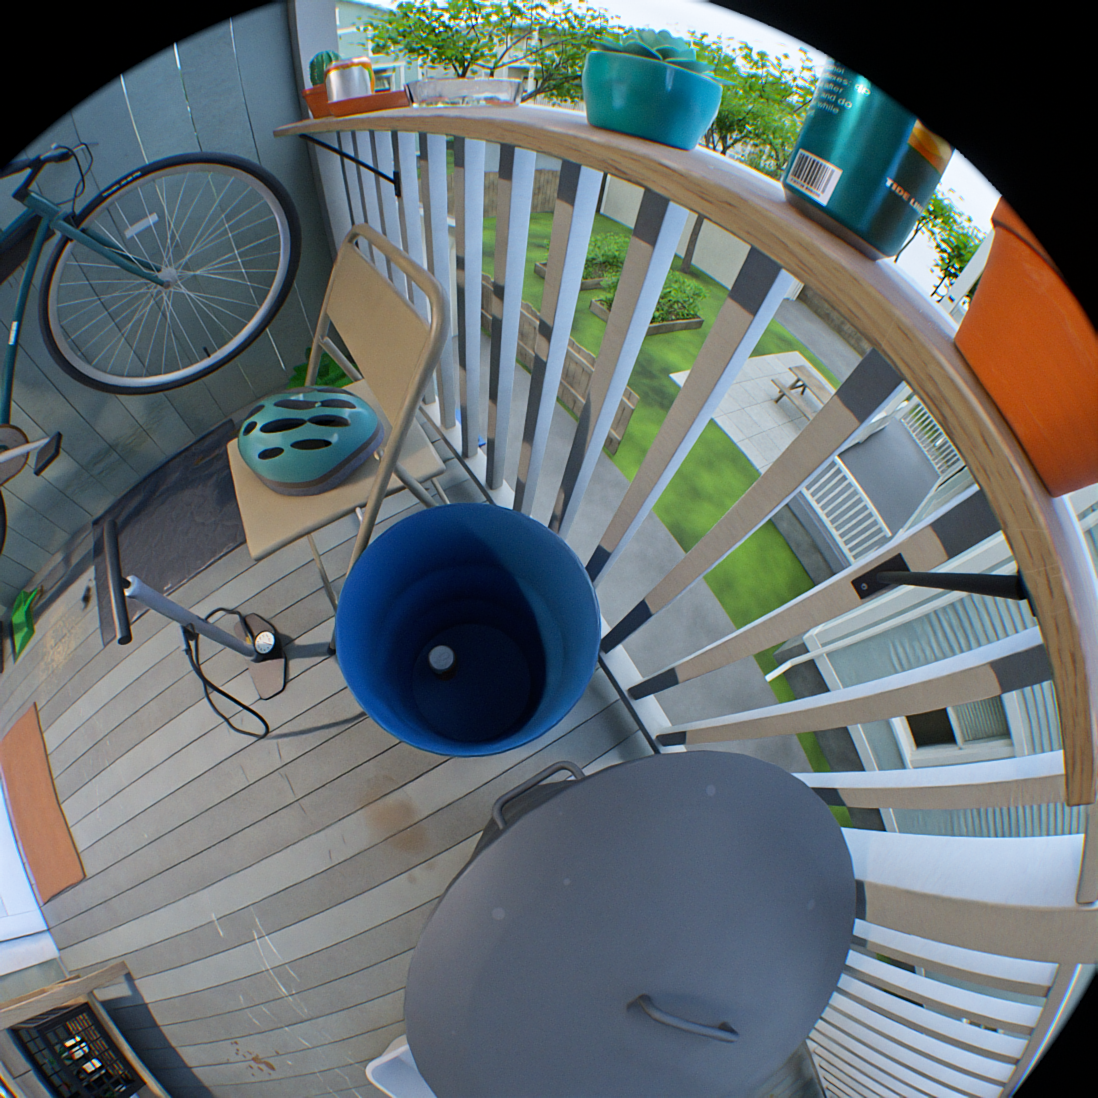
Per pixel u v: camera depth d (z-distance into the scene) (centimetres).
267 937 86.3
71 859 83.8
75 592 107.8
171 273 48.4
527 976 29.9
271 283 88.1
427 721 101.8
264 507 65.5
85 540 113.1
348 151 46.2
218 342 96.3
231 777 96.6
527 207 34.9
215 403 117.4
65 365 47.3
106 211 28.3
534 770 100.2
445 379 90.8
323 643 106.2
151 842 90.8
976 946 14.7
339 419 58.6
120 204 29.6
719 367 30.0
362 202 58.8
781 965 29.1
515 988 29.7
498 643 107.1
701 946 29.7
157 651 103.9
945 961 21.6
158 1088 48.3
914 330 5.2
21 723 93.3
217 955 83.2
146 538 113.0
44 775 89.9
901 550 22.7
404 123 13.2
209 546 112.0
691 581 53.5
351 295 48.4
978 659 18.4
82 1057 42.2
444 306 35.0
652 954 29.7
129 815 91.3
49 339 37.9
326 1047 78.0
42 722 95.4
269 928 87.0
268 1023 78.6
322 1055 77.0
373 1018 81.9
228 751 98.3
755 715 55.0
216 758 97.6
